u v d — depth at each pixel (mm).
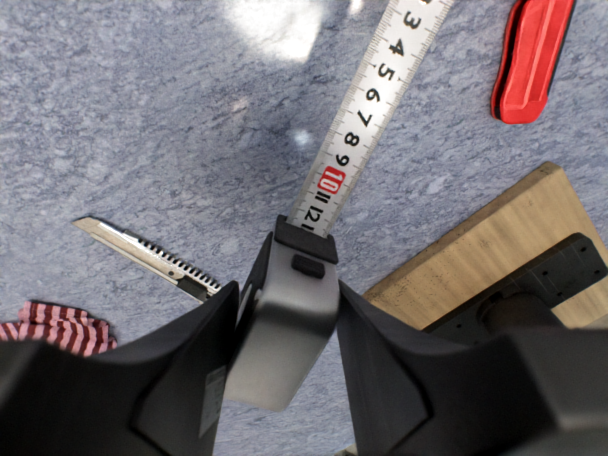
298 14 229
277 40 236
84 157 266
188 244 315
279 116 262
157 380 64
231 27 229
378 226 321
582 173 309
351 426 497
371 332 91
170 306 352
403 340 80
